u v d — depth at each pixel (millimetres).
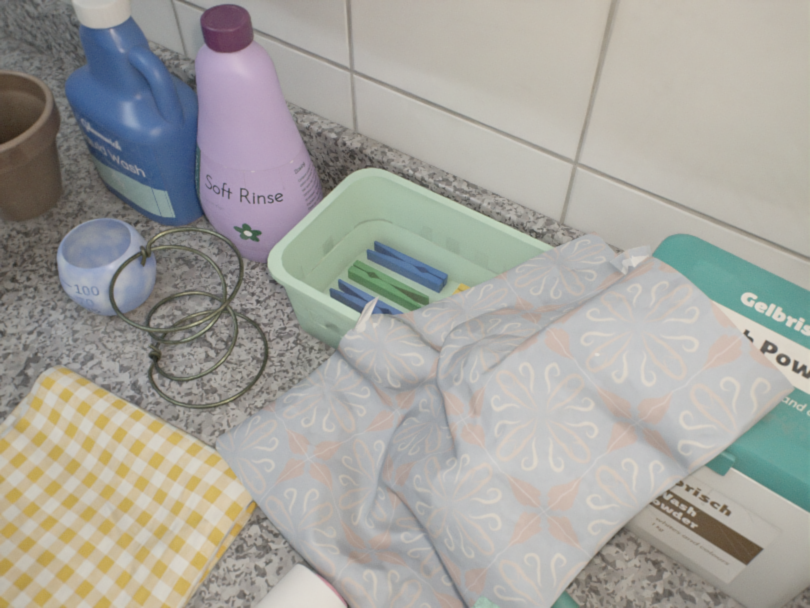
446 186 612
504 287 545
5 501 512
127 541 497
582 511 411
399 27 554
